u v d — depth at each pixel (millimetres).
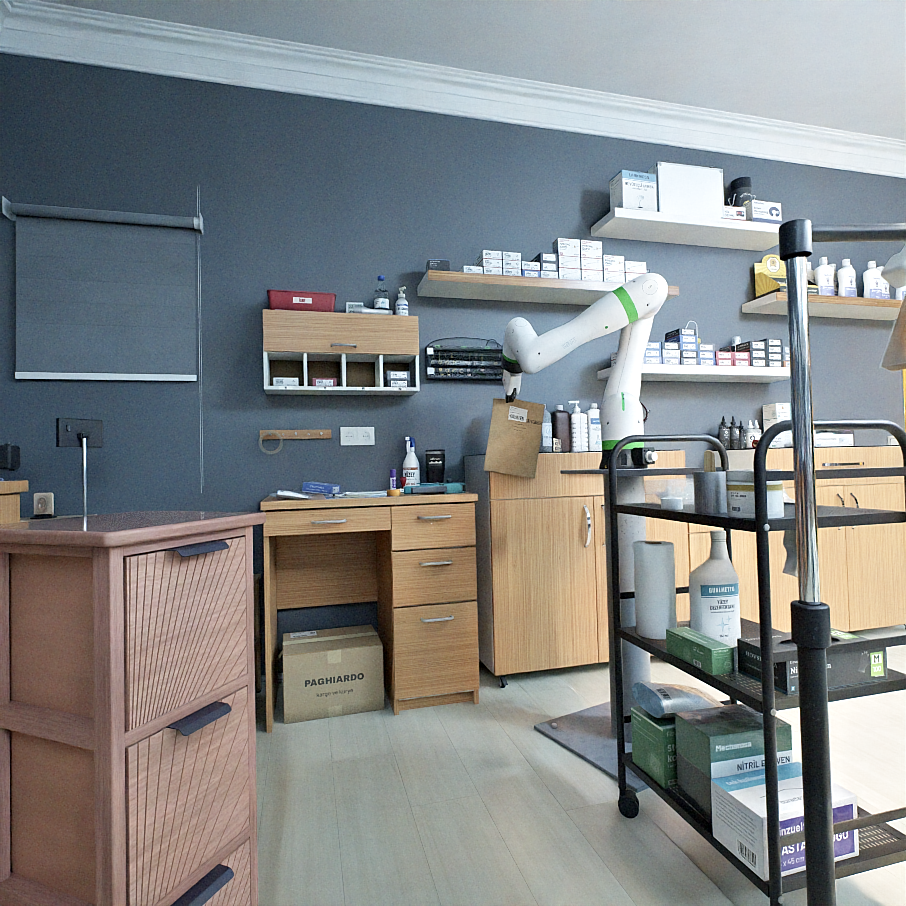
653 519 2477
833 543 2724
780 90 2803
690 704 1335
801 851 1030
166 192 2378
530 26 2352
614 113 2881
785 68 2645
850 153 3276
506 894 1202
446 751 1806
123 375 2289
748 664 1118
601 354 2877
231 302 2431
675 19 2334
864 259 3340
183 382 2372
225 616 896
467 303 2703
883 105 2944
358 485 2545
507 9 2261
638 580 1399
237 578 922
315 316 2335
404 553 2082
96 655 727
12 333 2220
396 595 2069
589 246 2638
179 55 2367
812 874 655
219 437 2402
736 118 3001
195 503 2370
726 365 2810
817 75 2699
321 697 2064
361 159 2593
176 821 799
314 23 2308
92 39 2281
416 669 2080
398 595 2071
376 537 2507
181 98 2405
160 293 2342
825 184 3282
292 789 1614
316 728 1987
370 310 2431
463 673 2125
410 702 2125
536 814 1472
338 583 2458
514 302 2764
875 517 1085
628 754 1453
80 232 2277
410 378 2583
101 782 720
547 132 2838
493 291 2599
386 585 2218
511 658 2290
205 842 845
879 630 2934
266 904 1191
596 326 1869
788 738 1208
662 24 2359
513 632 2295
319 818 1478
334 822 1460
